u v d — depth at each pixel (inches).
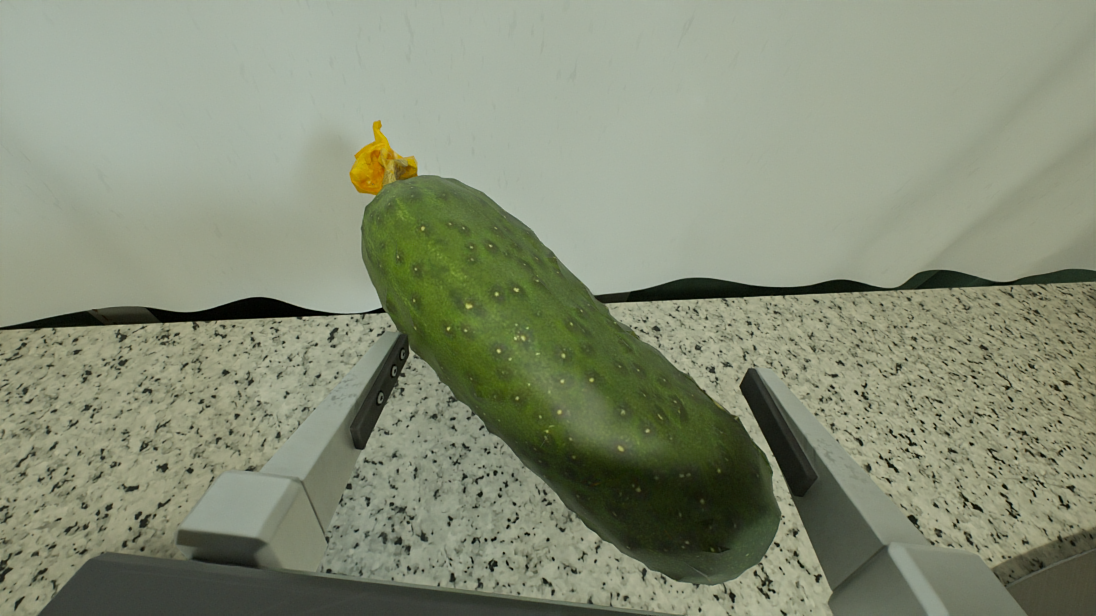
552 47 7.48
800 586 8.71
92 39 6.54
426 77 7.76
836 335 12.98
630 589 8.44
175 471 9.10
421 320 3.93
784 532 9.33
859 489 2.89
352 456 3.37
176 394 10.15
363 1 6.61
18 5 6.03
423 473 9.49
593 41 7.33
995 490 10.32
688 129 8.89
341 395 3.37
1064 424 11.66
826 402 11.48
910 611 2.29
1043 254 14.00
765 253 12.93
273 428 9.84
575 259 11.62
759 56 7.84
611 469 3.57
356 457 3.46
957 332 13.46
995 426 11.44
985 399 11.96
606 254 11.72
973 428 11.35
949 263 15.05
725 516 3.52
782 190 11.19
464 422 10.30
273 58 6.70
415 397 10.60
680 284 29.40
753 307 13.42
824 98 9.18
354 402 3.31
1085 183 12.15
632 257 12.04
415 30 7.12
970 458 10.80
